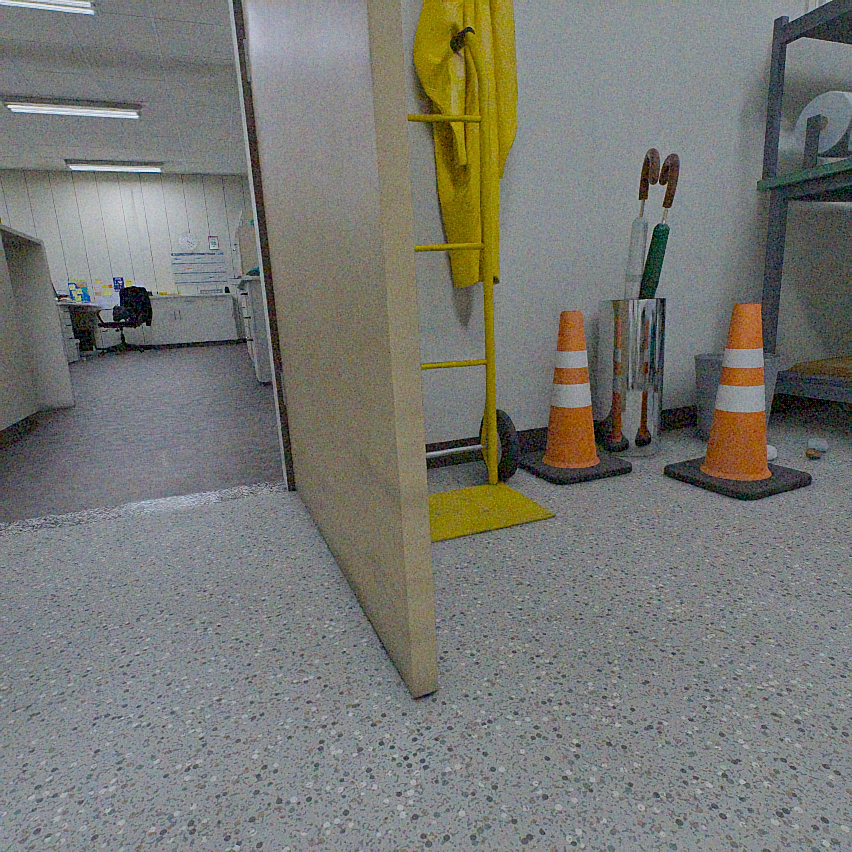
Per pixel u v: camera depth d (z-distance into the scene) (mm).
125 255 8582
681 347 1956
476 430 1728
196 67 4946
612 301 1629
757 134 1896
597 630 833
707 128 1819
